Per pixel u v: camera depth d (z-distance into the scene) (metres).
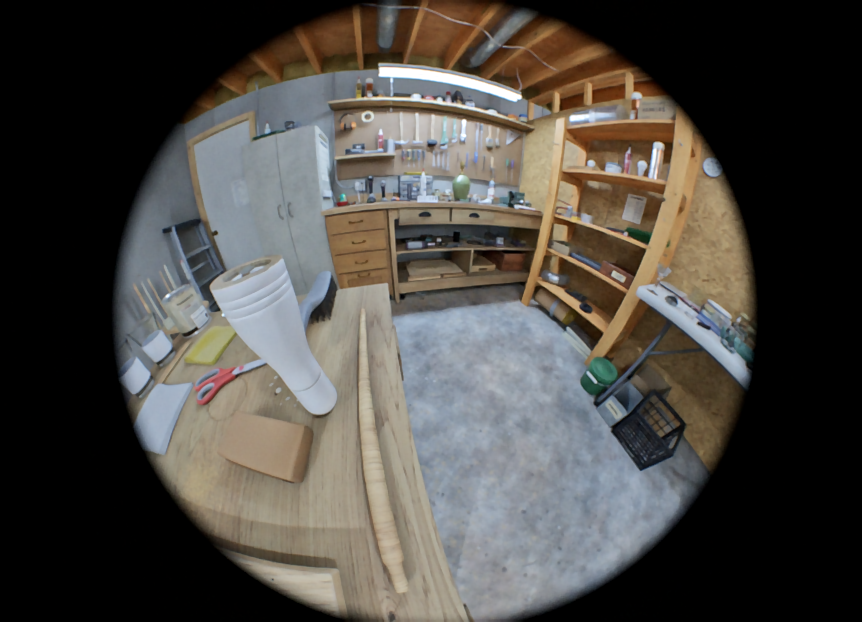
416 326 1.469
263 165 0.848
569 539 0.326
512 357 1.211
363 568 0.068
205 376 0.190
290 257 1.348
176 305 0.220
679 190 0.343
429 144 1.375
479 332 1.425
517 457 0.680
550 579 0.206
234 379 0.211
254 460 0.110
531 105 1.233
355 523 0.104
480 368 1.137
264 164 0.847
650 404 0.655
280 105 0.776
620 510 0.344
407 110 1.157
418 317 1.567
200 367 0.209
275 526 0.078
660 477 0.371
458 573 0.290
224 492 0.081
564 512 0.430
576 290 1.480
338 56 0.645
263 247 1.208
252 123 0.758
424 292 1.857
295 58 0.503
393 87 0.991
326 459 0.153
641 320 0.899
